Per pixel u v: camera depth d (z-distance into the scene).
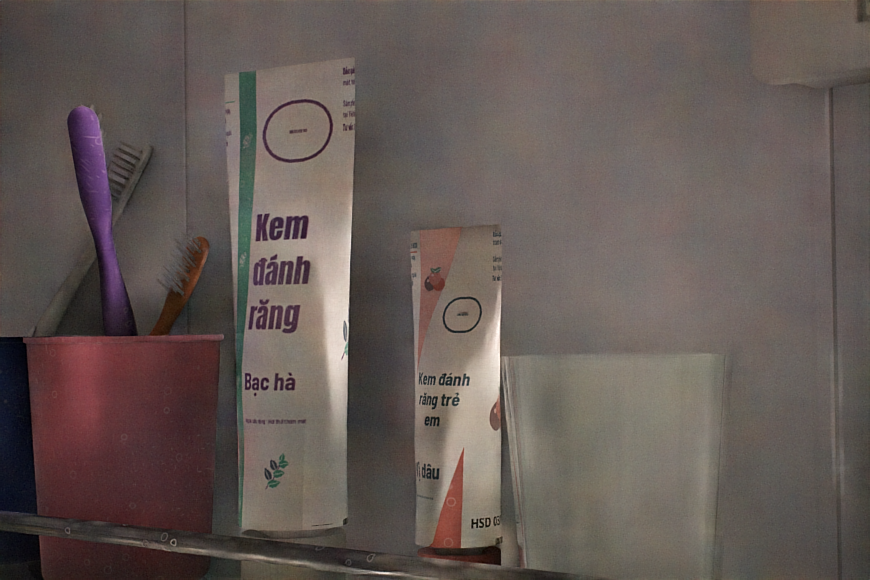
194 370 0.580
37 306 0.742
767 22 0.455
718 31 0.507
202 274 0.667
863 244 0.475
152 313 0.688
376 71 0.604
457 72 0.578
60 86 0.732
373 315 0.604
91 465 0.565
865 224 0.475
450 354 0.490
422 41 0.589
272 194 0.547
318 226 0.534
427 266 0.506
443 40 0.582
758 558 0.497
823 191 0.483
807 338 0.487
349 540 0.611
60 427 0.569
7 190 0.758
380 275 0.602
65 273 0.729
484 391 0.482
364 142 0.607
